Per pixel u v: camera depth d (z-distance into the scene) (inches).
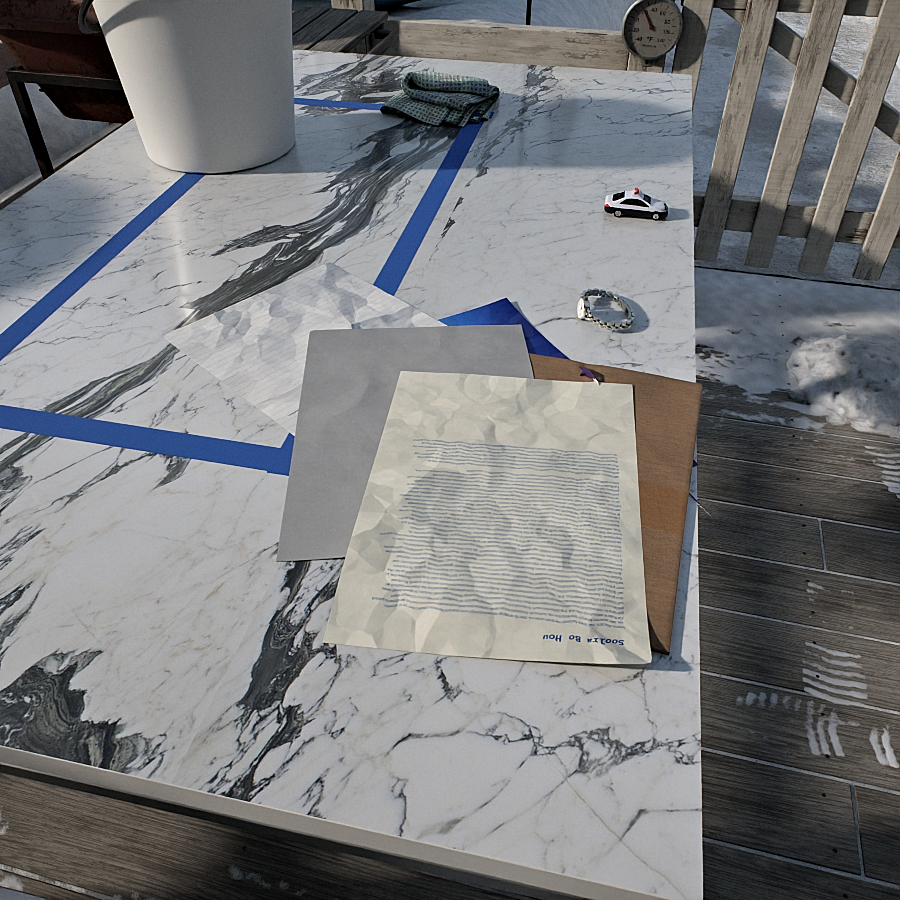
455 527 23.21
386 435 26.41
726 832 45.15
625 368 29.37
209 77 38.86
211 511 24.01
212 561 22.55
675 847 16.72
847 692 51.69
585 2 125.42
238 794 17.58
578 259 35.49
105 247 36.45
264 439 26.46
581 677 19.74
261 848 44.58
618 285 33.80
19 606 21.41
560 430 26.42
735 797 46.63
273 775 17.90
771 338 82.02
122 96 68.46
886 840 44.83
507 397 27.77
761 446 69.62
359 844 17.67
